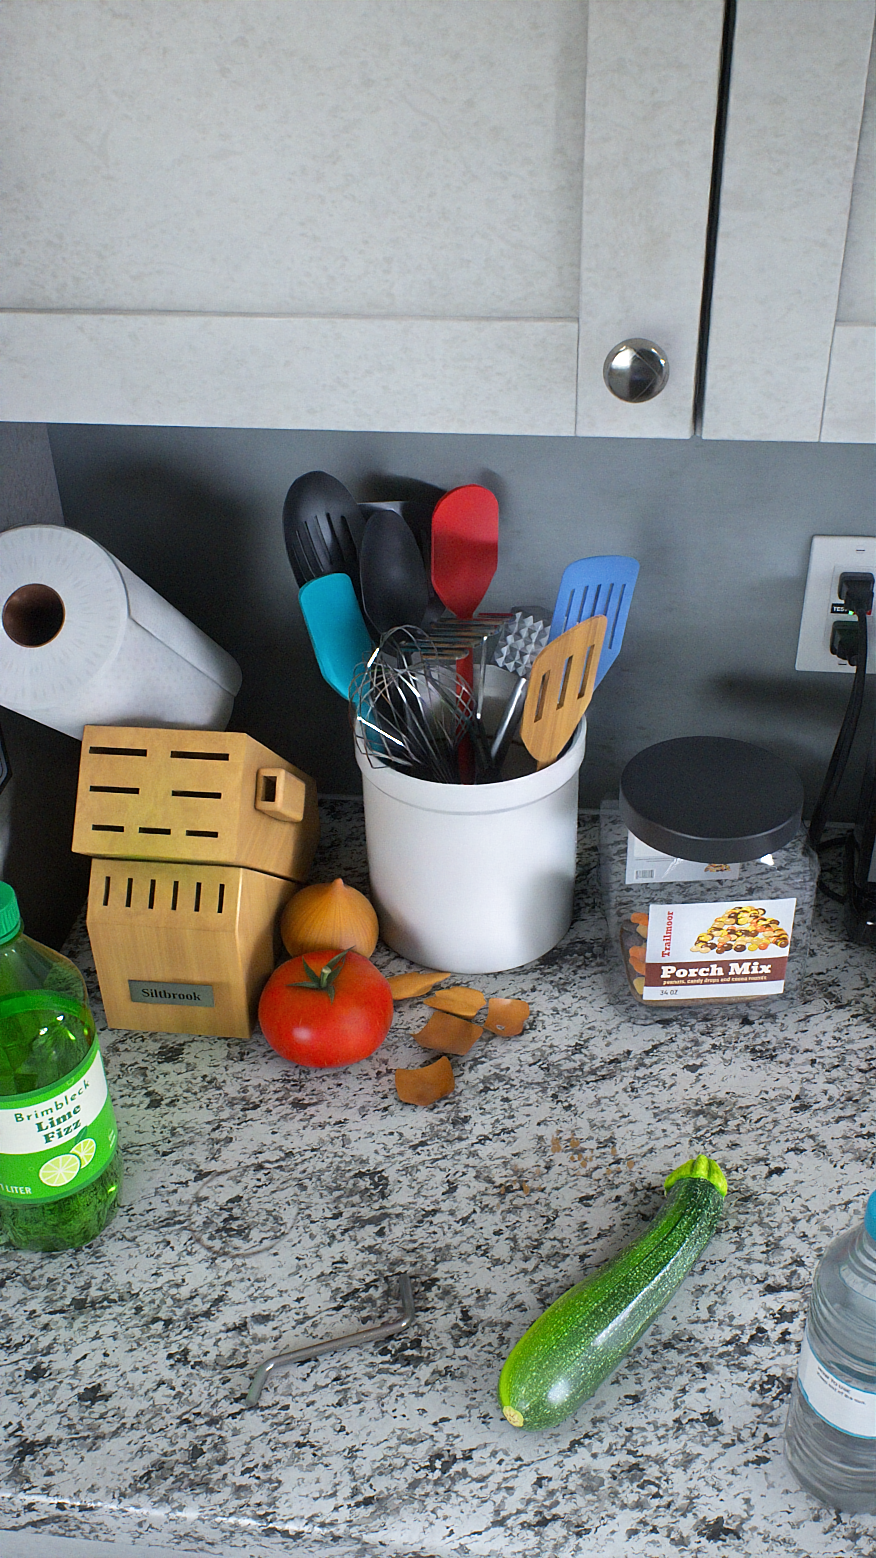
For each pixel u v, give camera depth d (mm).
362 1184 949
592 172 672
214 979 1028
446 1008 1069
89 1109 861
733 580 1133
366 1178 953
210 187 706
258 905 1056
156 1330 866
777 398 720
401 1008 1080
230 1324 867
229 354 743
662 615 1158
